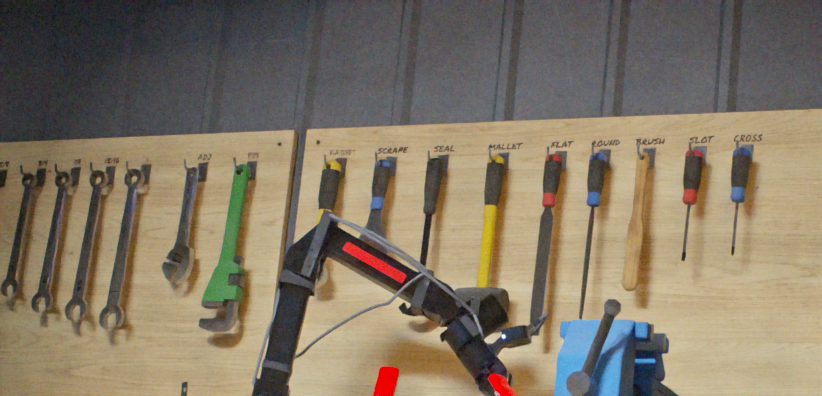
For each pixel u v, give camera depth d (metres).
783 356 2.970
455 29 3.391
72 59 3.734
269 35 3.553
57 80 3.737
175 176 3.521
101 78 3.693
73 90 3.715
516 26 3.331
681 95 3.183
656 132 3.144
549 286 3.160
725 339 3.015
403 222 3.301
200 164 3.500
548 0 3.327
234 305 3.337
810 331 2.961
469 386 3.179
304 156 3.415
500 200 3.233
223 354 3.391
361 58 3.458
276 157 3.439
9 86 3.785
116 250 3.480
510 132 3.255
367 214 3.334
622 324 2.227
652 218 3.112
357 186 3.355
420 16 3.426
